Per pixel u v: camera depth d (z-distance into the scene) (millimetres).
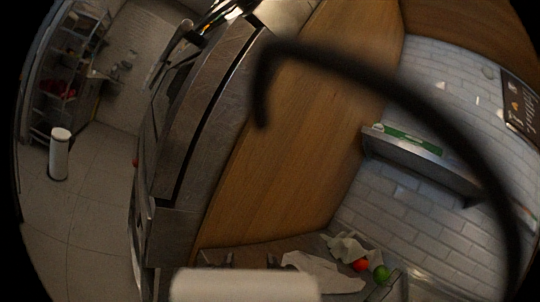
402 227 631
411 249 565
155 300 297
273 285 55
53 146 450
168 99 807
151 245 250
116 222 886
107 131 2006
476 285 217
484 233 318
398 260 573
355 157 741
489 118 406
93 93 1336
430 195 587
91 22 555
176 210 275
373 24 467
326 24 322
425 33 683
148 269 461
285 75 309
